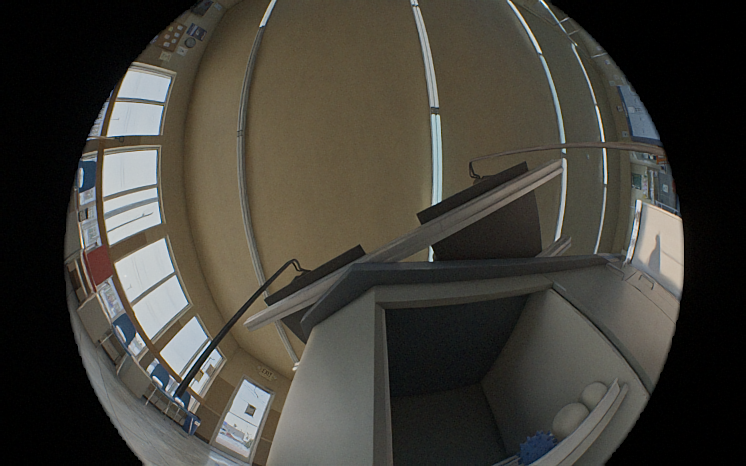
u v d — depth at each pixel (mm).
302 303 442
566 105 1037
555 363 229
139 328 761
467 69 1237
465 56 1128
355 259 435
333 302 388
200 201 1936
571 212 1904
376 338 234
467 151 1750
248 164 1797
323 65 1296
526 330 376
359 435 112
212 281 2522
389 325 413
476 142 1691
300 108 1554
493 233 404
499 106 1426
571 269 352
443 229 371
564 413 74
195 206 1960
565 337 222
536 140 1536
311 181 1932
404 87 1459
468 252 425
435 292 331
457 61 1196
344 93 1500
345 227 2151
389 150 1796
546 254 396
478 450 283
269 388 2992
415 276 361
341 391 180
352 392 169
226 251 2280
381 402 147
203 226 2104
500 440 285
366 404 143
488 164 1790
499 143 1657
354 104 1567
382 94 1510
